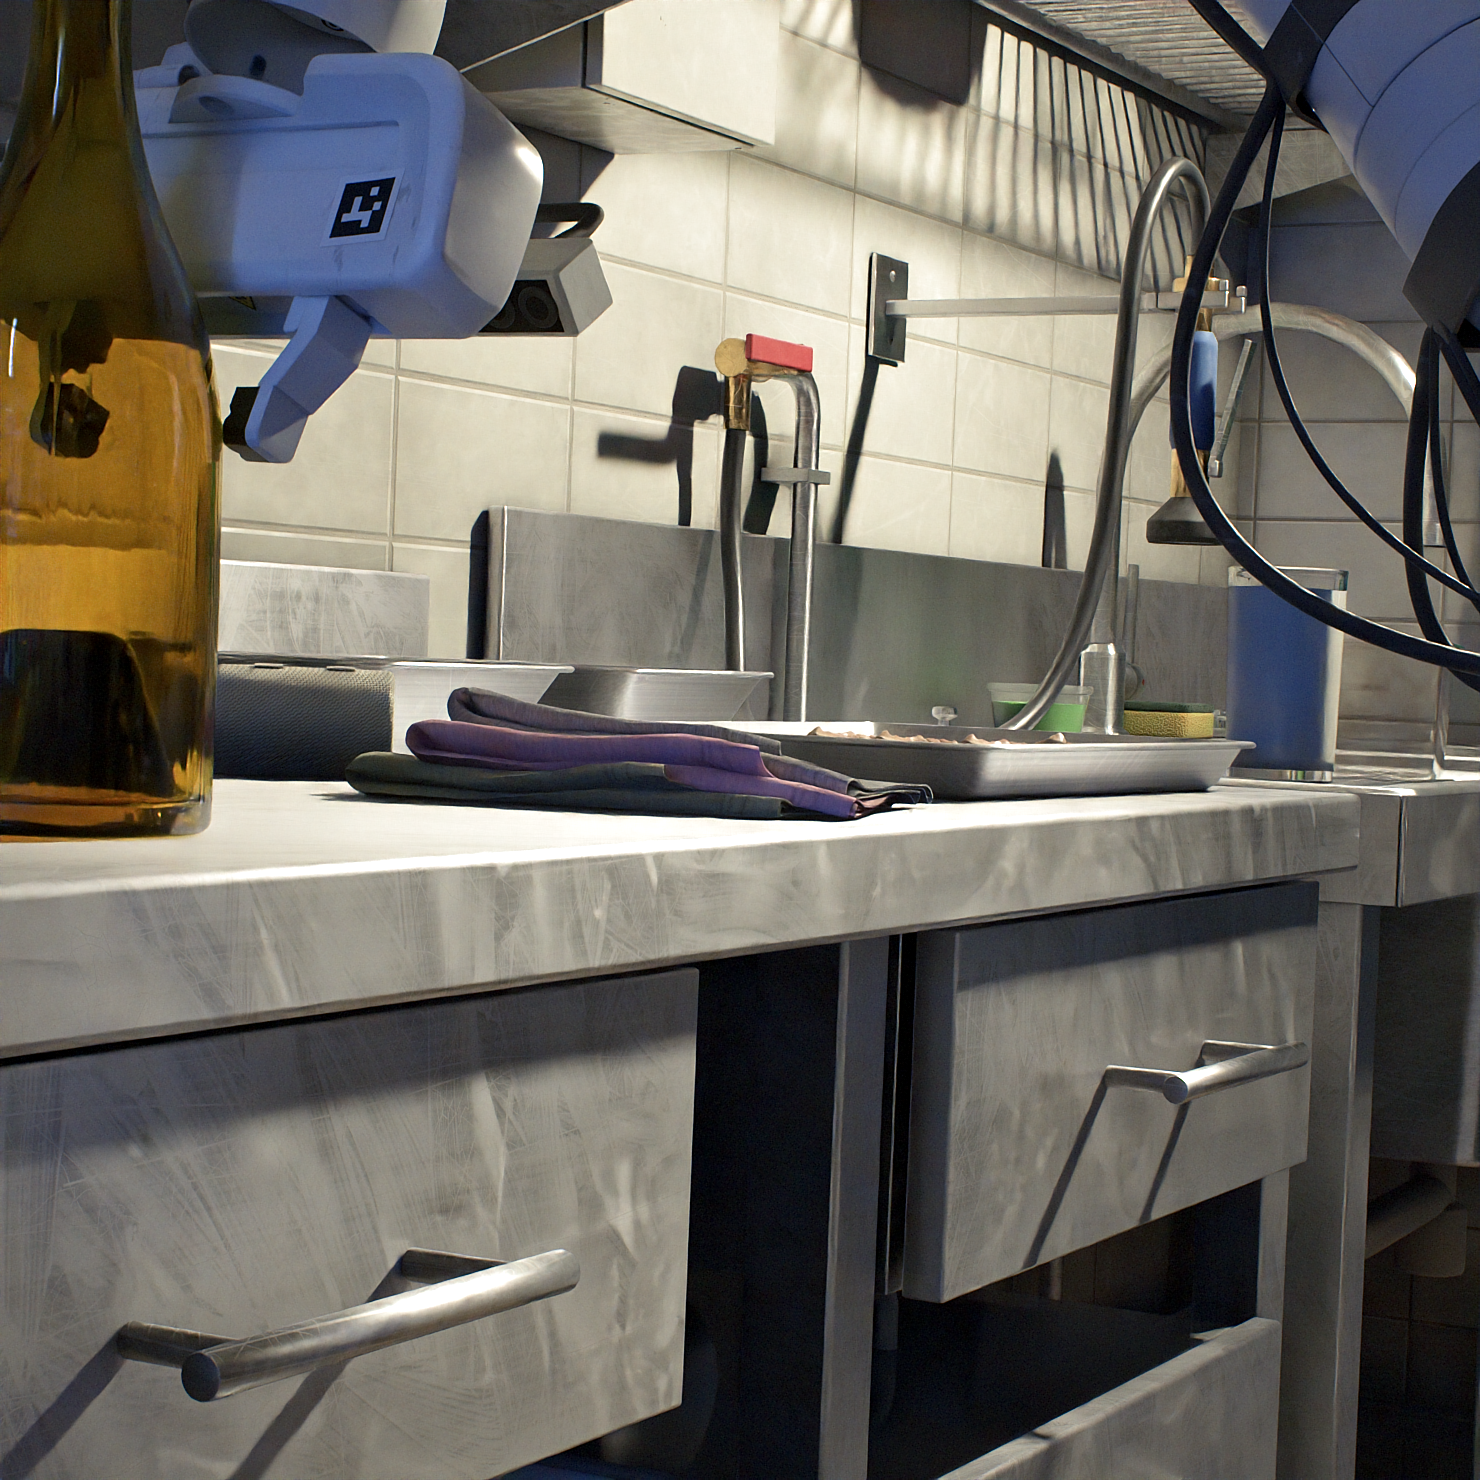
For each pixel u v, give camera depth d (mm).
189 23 956
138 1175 752
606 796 1121
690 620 2148
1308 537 3131
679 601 2133
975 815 1197
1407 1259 2771
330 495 1799
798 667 2254
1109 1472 1349
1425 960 2142
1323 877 1680
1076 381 2778
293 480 1767
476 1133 883
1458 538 3057
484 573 1946
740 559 2154
